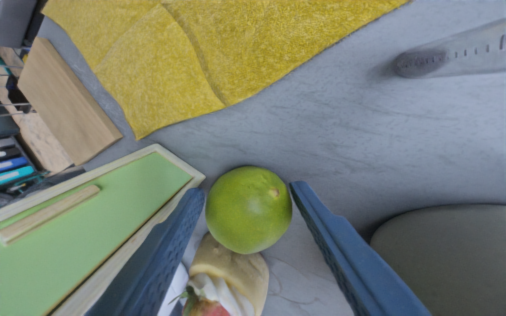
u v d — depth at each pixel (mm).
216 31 115
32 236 76
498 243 61
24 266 67
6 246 70
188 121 151
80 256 76
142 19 138
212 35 117
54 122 236
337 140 105
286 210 87
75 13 170
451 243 68
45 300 61
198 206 96
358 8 82
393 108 90
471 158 83
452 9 74
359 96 95
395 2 77
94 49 170
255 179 94
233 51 114
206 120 142
